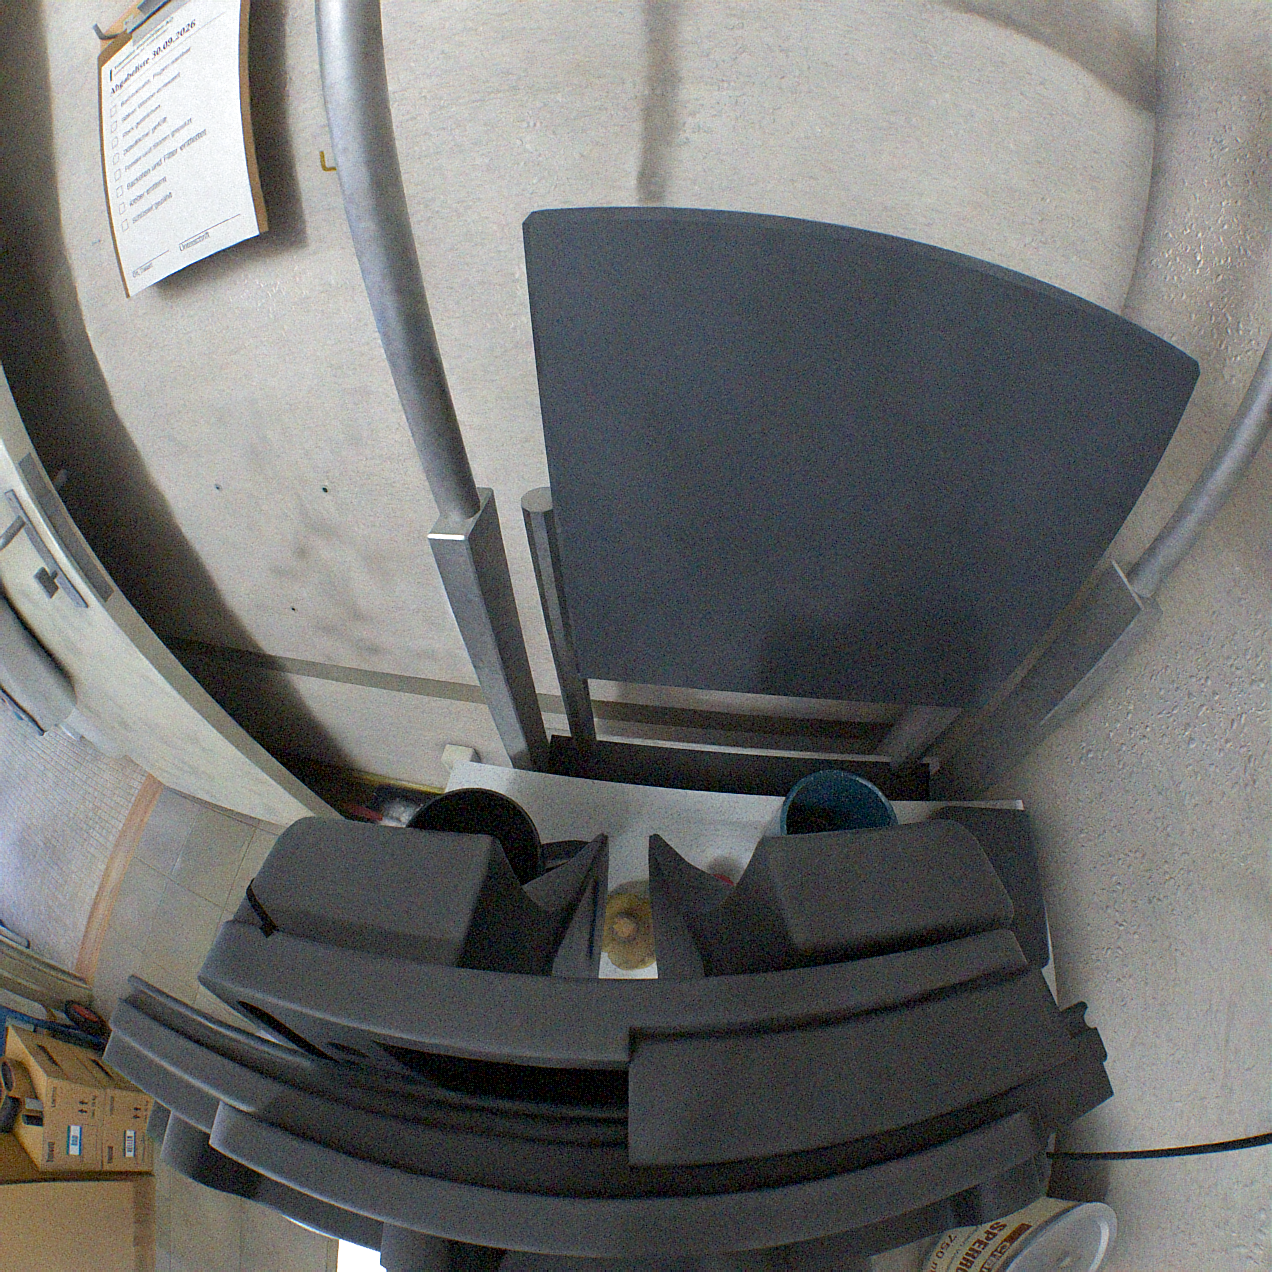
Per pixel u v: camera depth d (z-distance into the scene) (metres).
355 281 0.327
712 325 0.159
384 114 0.098
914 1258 0.116
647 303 0.156
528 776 0.402
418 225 0.294
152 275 0.260
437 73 0.202
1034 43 0.108
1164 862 0.201
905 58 0.163
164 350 0.359
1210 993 0.111
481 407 0.414
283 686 0.877
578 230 0.138
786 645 0.283
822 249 0.133
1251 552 0.158
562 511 0.231
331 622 0.685
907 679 0.294
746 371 0.171
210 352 0.368
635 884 0.343
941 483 0.191
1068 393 0.147
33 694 0.510
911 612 0.251
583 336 0.167
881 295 0.140
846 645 0.277
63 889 0.790
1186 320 0.178
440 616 0.641
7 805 0.893
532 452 0.445
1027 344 0.139
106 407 0.406
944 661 0.277
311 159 0.241
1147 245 0.189
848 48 0.169
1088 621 0.250
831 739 0.757
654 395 0.183
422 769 1.068
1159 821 0.217
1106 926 0.237
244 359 0.377
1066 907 0.289
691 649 0.296
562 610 0.323
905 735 0.668
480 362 0.382
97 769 1.110
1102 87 0.107
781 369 0.168
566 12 0.170
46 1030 0.345
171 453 0.466
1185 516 0.166
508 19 0.172
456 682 0.759
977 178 0.217
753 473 0.204
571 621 0.293
